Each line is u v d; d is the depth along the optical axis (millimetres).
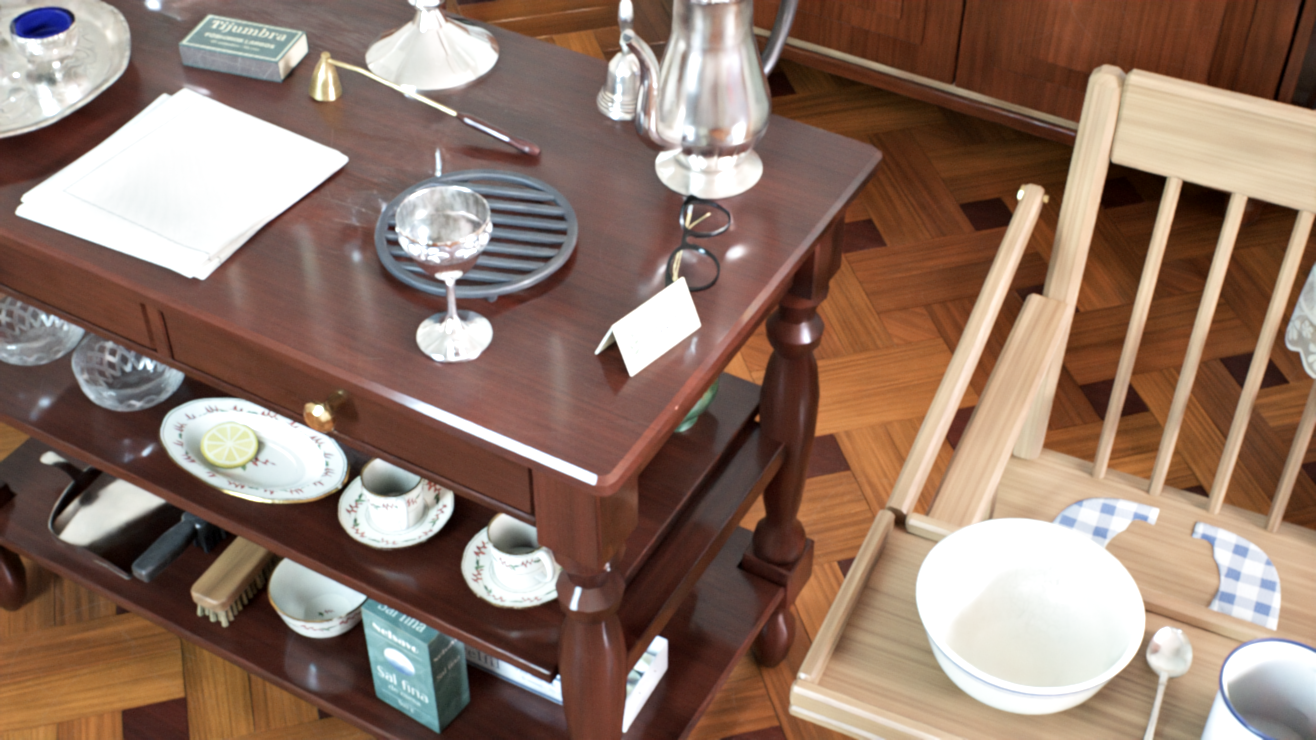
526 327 1445
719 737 2053
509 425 1357
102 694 2093
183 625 1931
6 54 1727
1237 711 1146
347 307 1463
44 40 1672
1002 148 2964
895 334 2599
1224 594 1491
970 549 1190
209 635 1921
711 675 1885
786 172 1612
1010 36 2753
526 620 1633
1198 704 1160
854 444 2423
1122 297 2667
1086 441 2431
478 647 1623
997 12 2745
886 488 2360
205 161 1608
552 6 3306
